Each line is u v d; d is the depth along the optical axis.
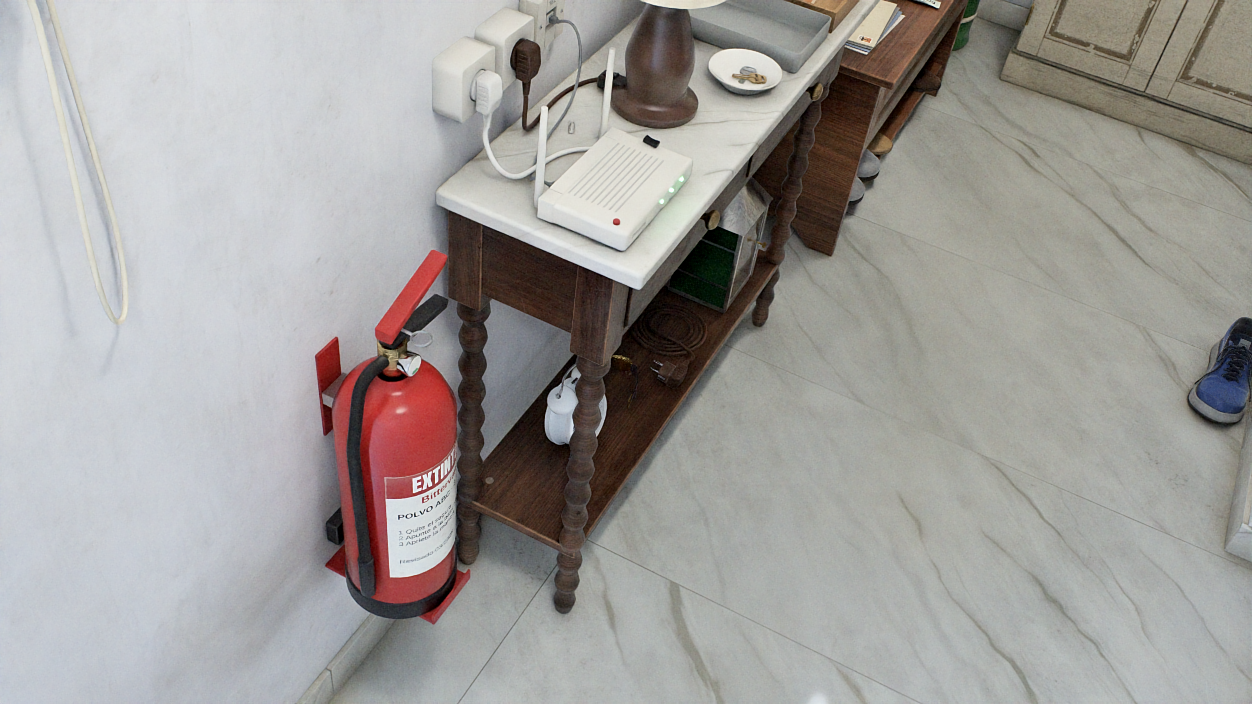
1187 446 2.438
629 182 1.455
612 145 1.509
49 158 0.908
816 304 2.627
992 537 2.205
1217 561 2.226
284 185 1.198
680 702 1.889
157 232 1.053
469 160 1.545
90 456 1.093
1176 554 2.227
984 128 3.238
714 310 2.299
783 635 2.000
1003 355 2.576
